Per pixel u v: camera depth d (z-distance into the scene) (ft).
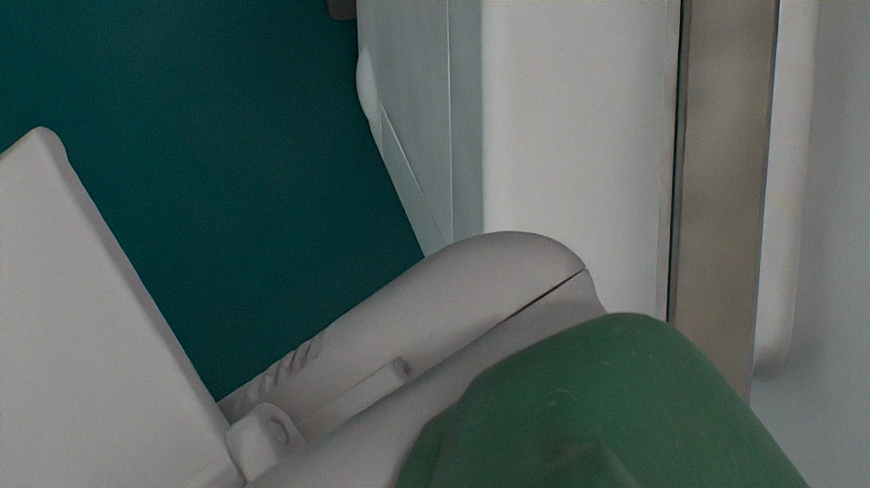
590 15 0.899
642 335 0.319
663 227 0.856
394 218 1.383
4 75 1.215
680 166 0.828
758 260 0.862
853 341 0.915
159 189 1.297
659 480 0.298
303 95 1.306
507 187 0.936
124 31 1.233
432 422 0.318
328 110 1.319
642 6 0.902
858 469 0.930
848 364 0.925
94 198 1.282
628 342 0.314
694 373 0.328
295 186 1.338
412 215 1.153
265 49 1.278
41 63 1.221
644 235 0.968
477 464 0.287
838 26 0.882
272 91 1.295
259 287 1.366
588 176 0.943
